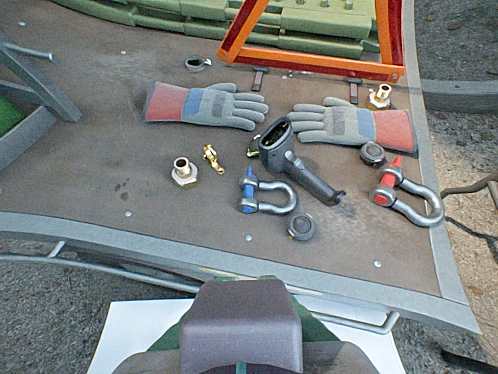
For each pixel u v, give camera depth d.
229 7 0.695
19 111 0.522
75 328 0.914
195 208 0.467
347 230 0.452
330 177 0.507
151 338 0.498
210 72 0.658
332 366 0.081
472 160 1.315
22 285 0.985
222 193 0.483
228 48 0.619
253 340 0.066
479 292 1.004
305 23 0.650
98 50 0.689
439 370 0.888
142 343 0.494
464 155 1.333
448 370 0.891
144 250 0.425
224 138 0.551
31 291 0.974
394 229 0.455
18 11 0.727
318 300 0.538
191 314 0.071
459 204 1.186
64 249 0.575
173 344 0.121
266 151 0.427
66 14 0.749
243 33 0.584
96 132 0.550
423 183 0.504
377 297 0.397
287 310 0.072
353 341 0.503
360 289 0.402
